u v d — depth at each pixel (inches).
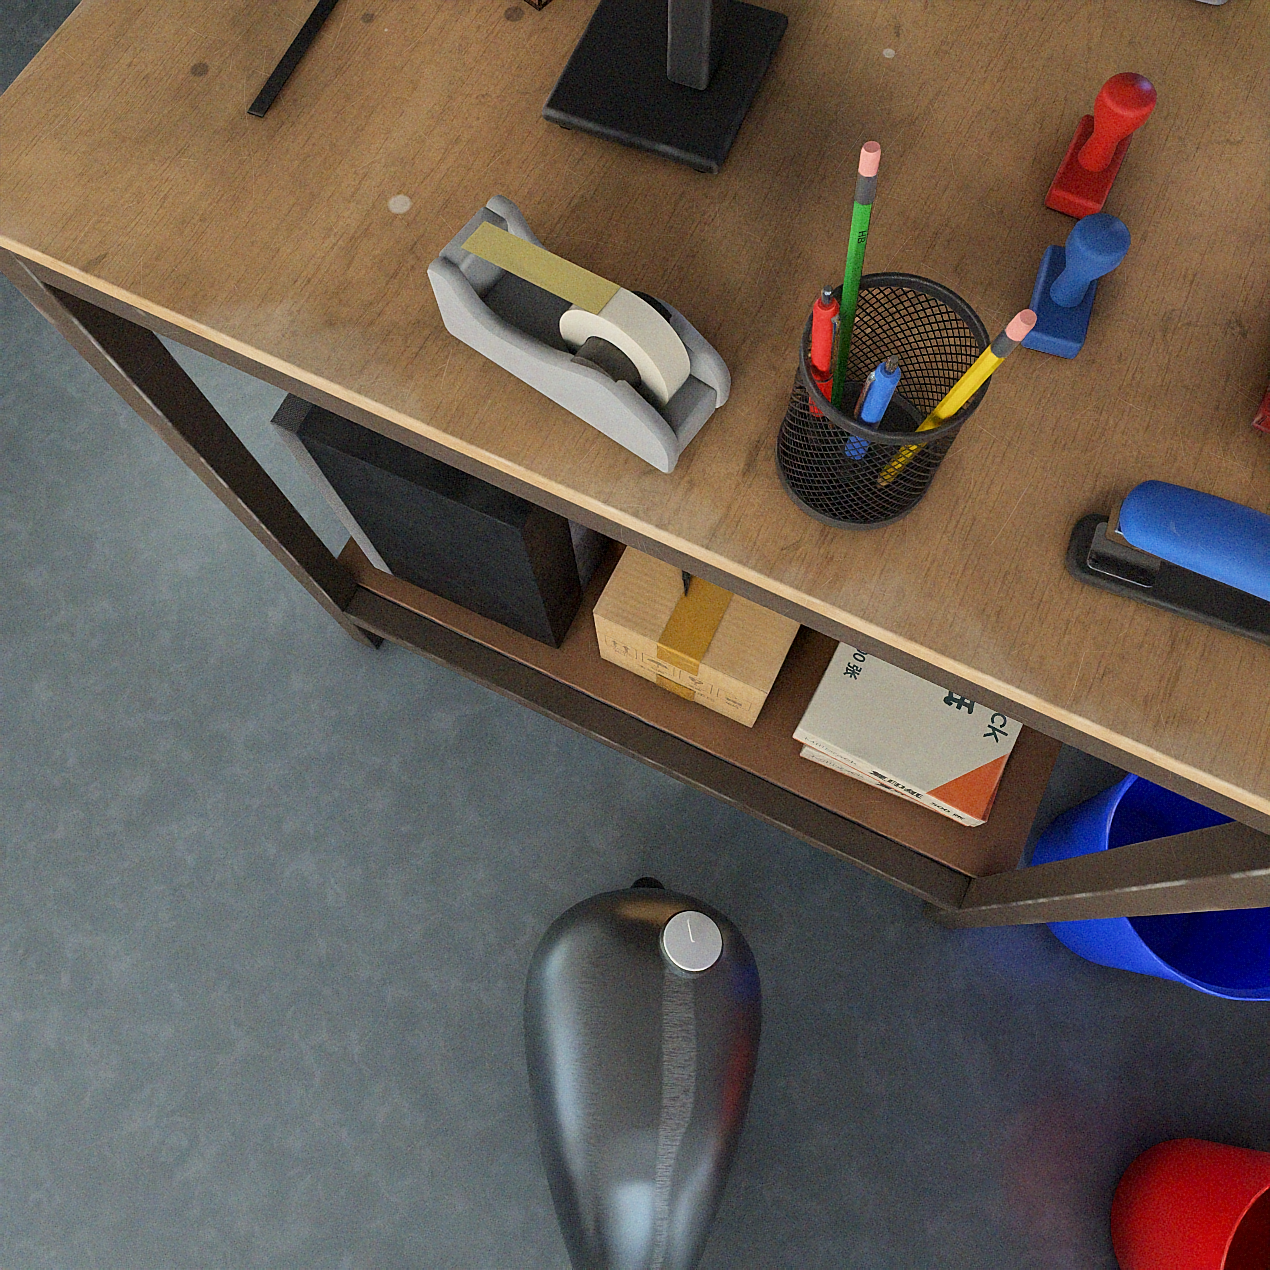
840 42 23.82
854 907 50.97
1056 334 20.62
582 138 23.06
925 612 19.57
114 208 22.61
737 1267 46.26
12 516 57.90
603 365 18.81
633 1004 42.29
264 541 41.59
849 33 23.90
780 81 23.49
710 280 21.88
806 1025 49.33
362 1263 46.46
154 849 52.18
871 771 42.81
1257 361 21.15
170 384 30.68
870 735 42.41
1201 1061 48.66
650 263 22.03
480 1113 48.30
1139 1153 47.49
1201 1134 47.71
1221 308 21.55
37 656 55.37
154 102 23.50
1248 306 21.55
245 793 53.00
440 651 48.31
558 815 52.49
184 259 22.18
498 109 23.33
